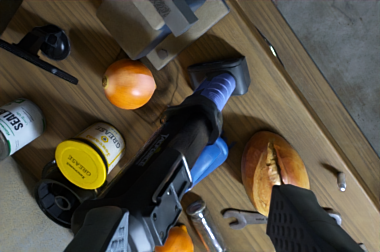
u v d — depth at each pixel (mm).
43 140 697
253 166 470
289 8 1238
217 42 470
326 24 1222
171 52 486
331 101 1104
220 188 595
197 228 610
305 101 489
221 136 542
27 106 638
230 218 621
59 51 556
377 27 1171
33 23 563
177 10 329
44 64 447
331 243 73
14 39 594
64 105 629
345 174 499
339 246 71
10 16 1700
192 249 644
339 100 1096
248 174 476
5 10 1693
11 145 592
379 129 1336
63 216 713
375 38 1189
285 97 474
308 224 82
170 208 218
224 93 390
